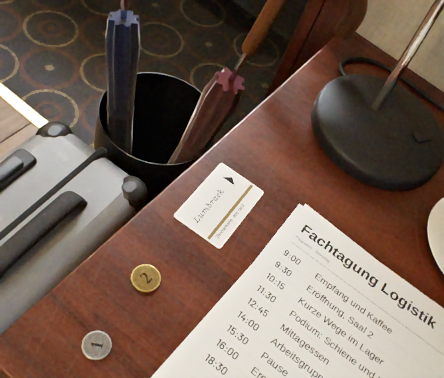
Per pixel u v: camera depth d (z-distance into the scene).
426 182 0.643
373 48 0.757
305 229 0.562
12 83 1.513
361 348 0.505
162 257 0.507
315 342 0.497
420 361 0.513
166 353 0.460
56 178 0.816
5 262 0.699
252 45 0.741
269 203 0.571
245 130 0.617
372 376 0.493
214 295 0.499
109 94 0.926
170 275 0.499
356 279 0.545
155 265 0.501
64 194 0.773
